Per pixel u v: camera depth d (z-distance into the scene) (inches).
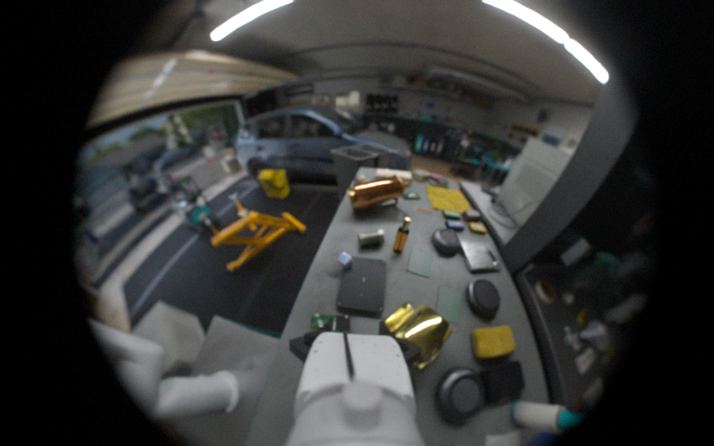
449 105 138.71
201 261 45.48
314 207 80.88
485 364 7.62
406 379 2.78
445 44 44.38
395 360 3.69
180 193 100.08
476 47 37.70
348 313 12.36
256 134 77.66
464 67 65.31
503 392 4.71
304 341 5.12
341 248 18.54
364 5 24.61
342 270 16.06
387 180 22.20
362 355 3.85
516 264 14.27
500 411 3.97
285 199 87.05
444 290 14.01
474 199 28.80
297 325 10.95
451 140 149.79
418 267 16.46
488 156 142.31
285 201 85.25
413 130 158.56
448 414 4.67
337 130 64.71
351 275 14.89
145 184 65.20
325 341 4.63
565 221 7.98
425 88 113.93
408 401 2.13
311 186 100.75
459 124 151.32
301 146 78.31
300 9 23.09
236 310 34.39
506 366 6.29
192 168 183.23
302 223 70.10
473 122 133.59
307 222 70.83
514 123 92.99
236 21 17.46
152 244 44.61
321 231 66.39
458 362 8.33
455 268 16.27
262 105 140.53
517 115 87.09
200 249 50.37
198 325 25.92
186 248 48.95
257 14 19.03
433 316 8.94
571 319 7.01
